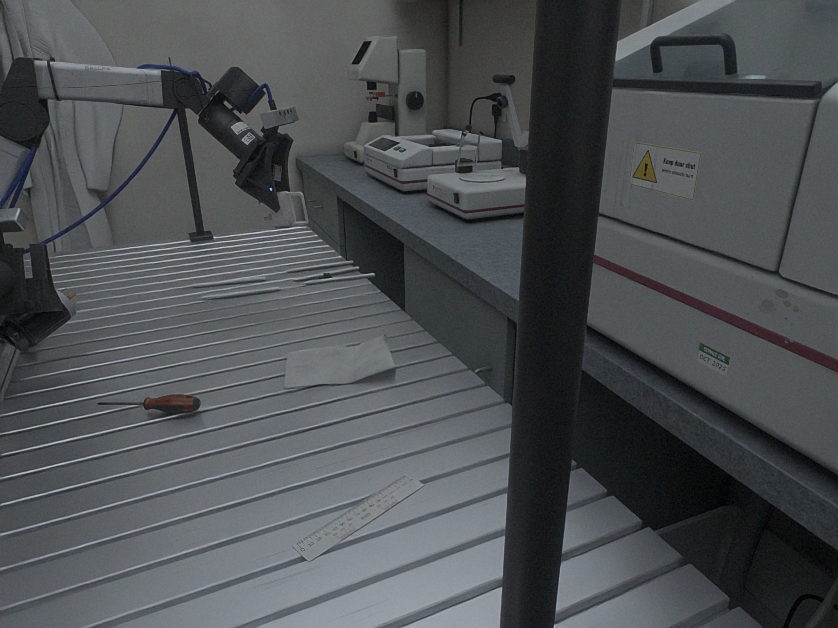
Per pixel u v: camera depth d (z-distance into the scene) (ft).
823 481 1.637
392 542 1.985
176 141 6.702
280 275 4.466
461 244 3.760
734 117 1.679
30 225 6.447
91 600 1.786
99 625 1.718
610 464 3.791
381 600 1.773
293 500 2.180
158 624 1.707
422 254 3.932
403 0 7.100
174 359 3.225
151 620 1.720
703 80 1.754
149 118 6.519
